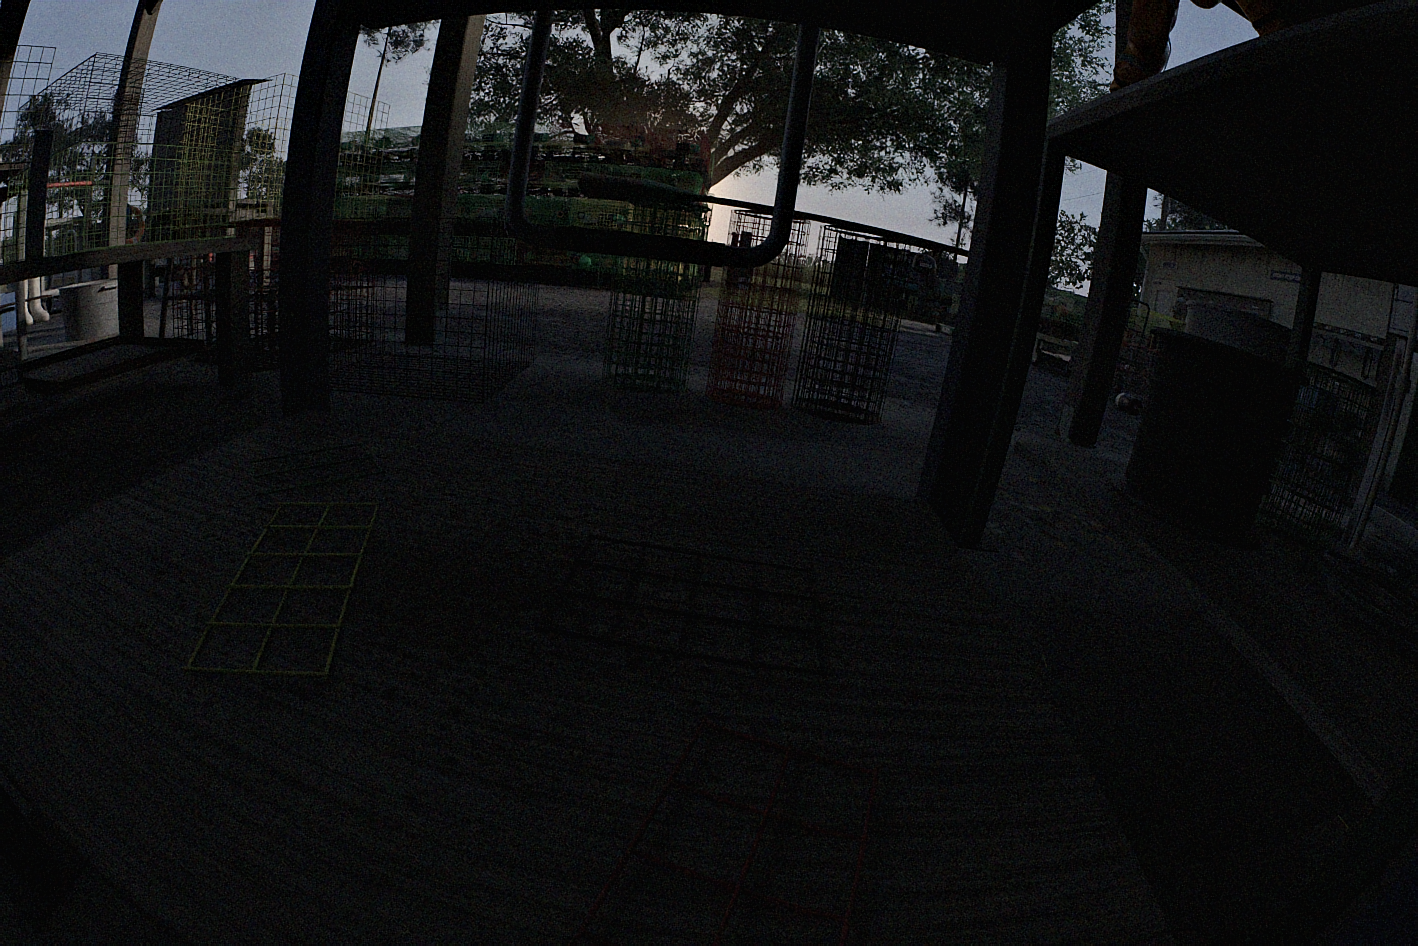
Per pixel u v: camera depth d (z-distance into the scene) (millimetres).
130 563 242
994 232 457
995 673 297
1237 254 6452
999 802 207
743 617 328
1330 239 604
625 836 181
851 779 219
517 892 150
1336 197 453
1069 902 153
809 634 319
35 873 141
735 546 411
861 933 149
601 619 307
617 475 507
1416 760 143
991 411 512
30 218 555
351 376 1616
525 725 224
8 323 1976
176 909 93
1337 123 300
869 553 427
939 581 397
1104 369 2037
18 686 125
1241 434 584
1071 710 606
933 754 235
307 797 159
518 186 621
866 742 241
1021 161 433
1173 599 910
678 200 1740
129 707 156
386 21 453
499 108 9707
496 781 193
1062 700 625
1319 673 316
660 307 4918
